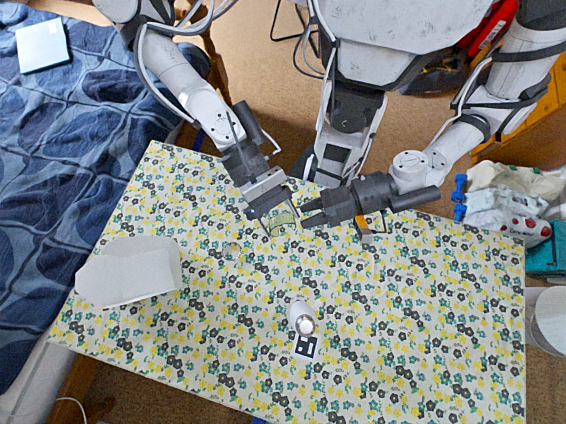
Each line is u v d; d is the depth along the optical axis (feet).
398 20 1.197
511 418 2.258
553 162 4.965
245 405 2.294
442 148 1.714
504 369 2.379
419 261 2.700
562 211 4.816
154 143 3.173
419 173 1.577
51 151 3.719
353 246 2.753
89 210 3.431
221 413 4.167
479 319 2.518
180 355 2.423
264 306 2.561
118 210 2.892
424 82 5.924
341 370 2.380
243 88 6.310
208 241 2.775
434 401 2.300
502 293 2.595
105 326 2.506
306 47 6.743
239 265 2.692
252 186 1.476
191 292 2.606
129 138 3.808
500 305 2.559
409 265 2.687
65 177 3.557
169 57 1.448
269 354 2.424
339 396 2.314
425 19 1.160
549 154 4.778
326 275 2.657
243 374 2.372
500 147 4.907
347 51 1.464
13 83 4.082
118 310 2.553
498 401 2.299
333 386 2.339
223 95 5.668
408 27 1.214
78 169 3.606
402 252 2.731
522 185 4.860
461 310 2.544
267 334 2.479
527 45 1.338
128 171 3.633
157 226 2.830
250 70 6.495
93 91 3.900
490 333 2.477
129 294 2.597
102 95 3.890
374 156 5.688
